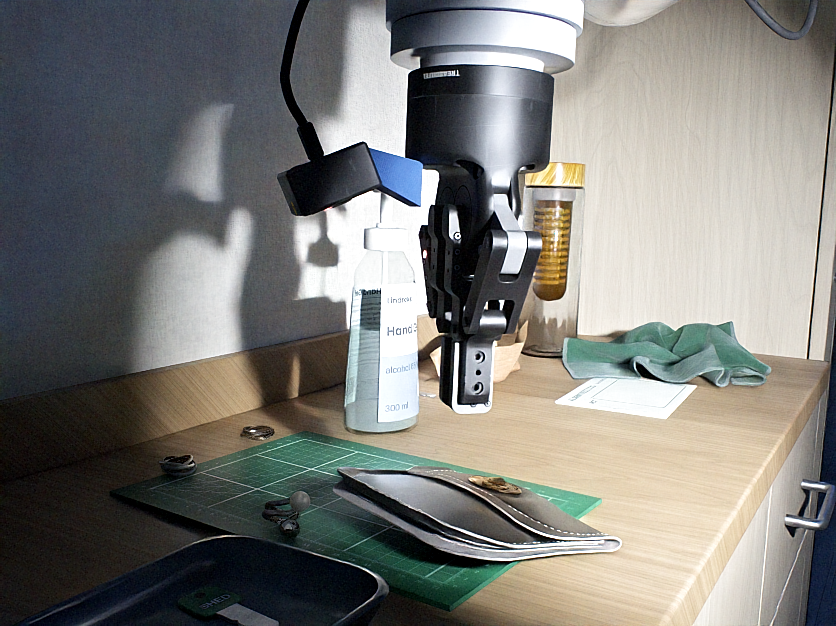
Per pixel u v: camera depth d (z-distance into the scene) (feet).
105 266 1.980
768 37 3.427
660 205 3.713
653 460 2.037
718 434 2.285
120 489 1.703
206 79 2.197
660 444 2.174
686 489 1.836
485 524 1.387
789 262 3.476
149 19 2.021
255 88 2.357
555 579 1.381
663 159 3.686
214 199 2.262
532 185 3.274
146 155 2.052
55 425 1.842
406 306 2.170
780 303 3.510
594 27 3.776
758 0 3.431
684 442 2.199
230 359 2.298
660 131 3.680
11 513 1.592
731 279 3.597
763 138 3.476
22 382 1.823
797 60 3.383
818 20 3.331
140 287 2.075
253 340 2.450
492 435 2.213
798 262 3.459
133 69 1.995
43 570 1.359
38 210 1.816
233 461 1.901
